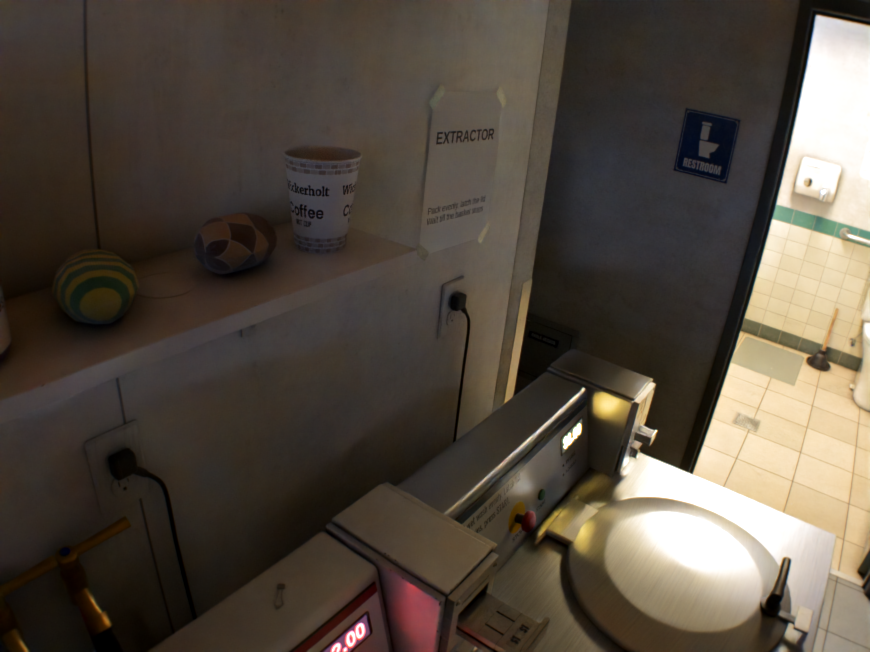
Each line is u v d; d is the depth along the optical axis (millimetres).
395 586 785
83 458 652
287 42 707
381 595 801
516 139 1222
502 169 1215
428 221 1062
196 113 642
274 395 890
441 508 932
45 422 600
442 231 1107
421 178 1012
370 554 801
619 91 2196
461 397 1385
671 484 1322
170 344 501
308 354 924
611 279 2440
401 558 794
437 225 1088
